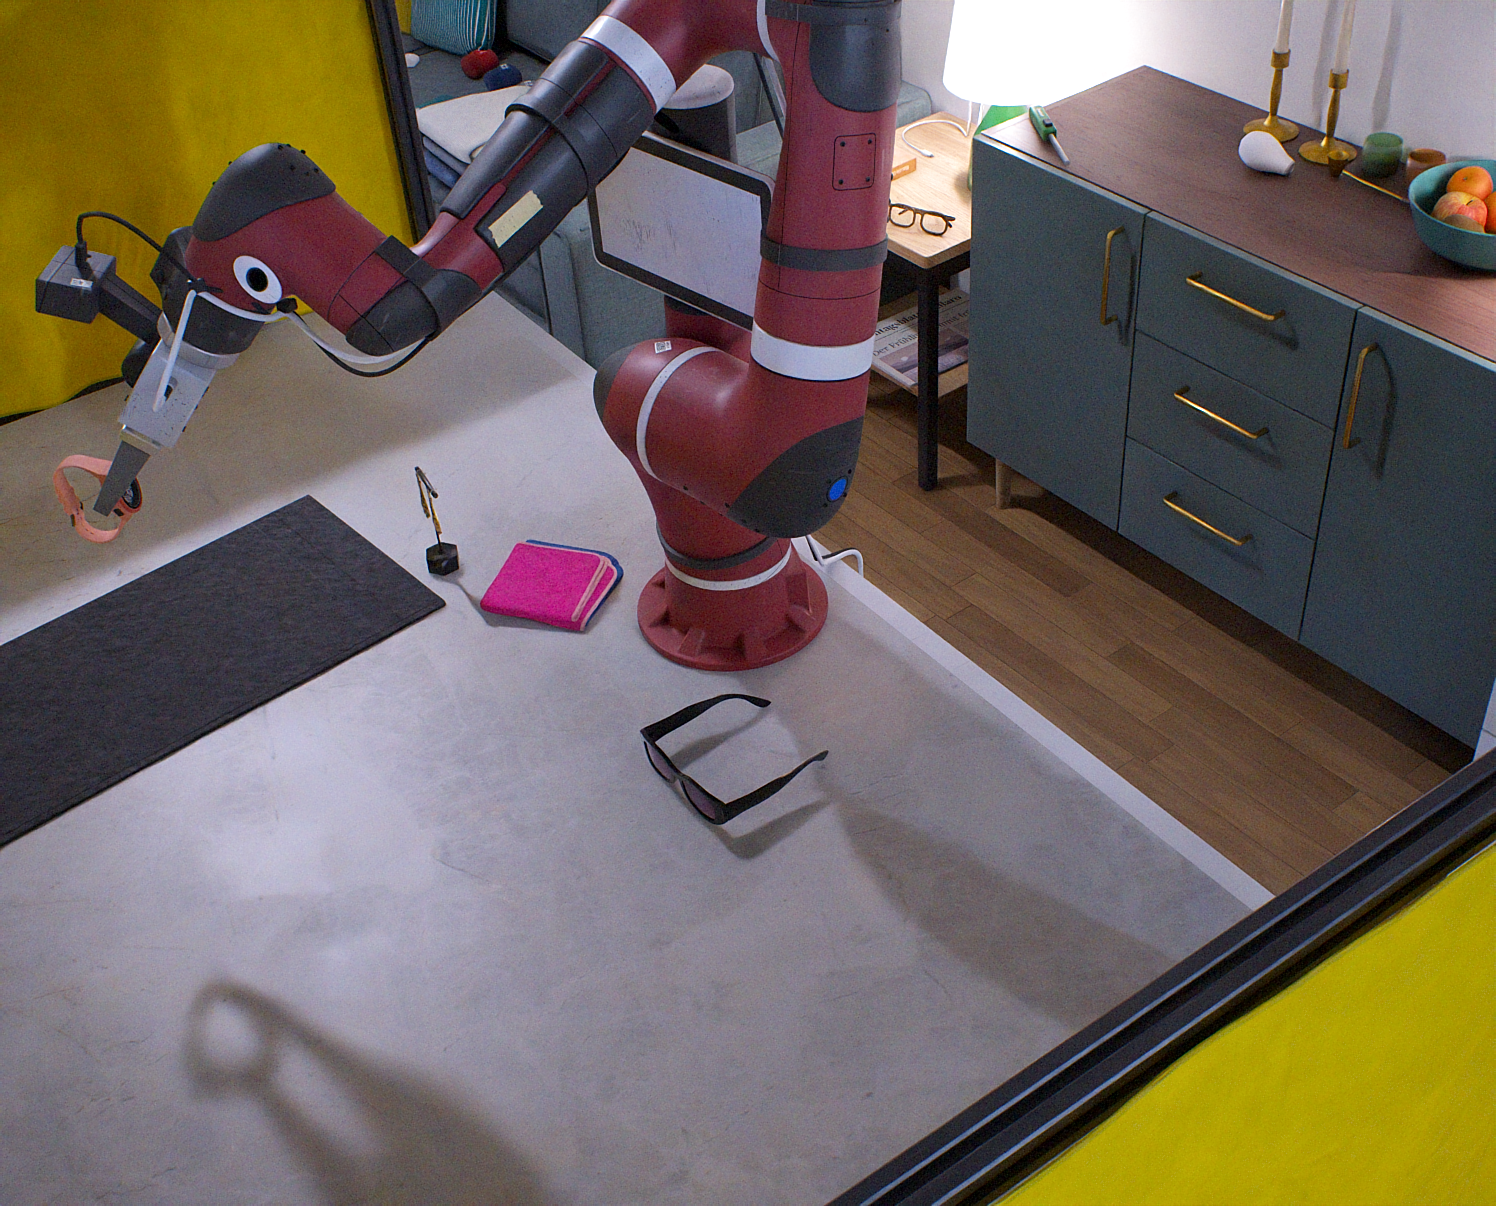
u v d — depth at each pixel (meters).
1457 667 2.650
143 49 2.227
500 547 2.081
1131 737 2.987
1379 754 2.923
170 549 2.115
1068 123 3.032
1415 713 2.993
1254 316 2.676
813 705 1.840
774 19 1.407
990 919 1.607
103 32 2.184
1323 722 2.988
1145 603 3.254
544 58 4.171
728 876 1.665
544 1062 1.514
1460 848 0.920
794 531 1.608
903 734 1.800
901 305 3.738
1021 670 3.132
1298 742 2.955
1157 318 2.845
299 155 1.433
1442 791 0.927
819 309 1.485
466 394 2.345
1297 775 2.897
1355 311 2.520
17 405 2.364
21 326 2.301
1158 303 2.829
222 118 2.329
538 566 2.022
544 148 1.441
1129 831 1.680
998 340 3.196
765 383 1.535
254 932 1.644
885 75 1.418
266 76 2.332
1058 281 2.998
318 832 1.739
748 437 1.563
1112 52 3.254
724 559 1.835
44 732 1.869
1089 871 1.645
